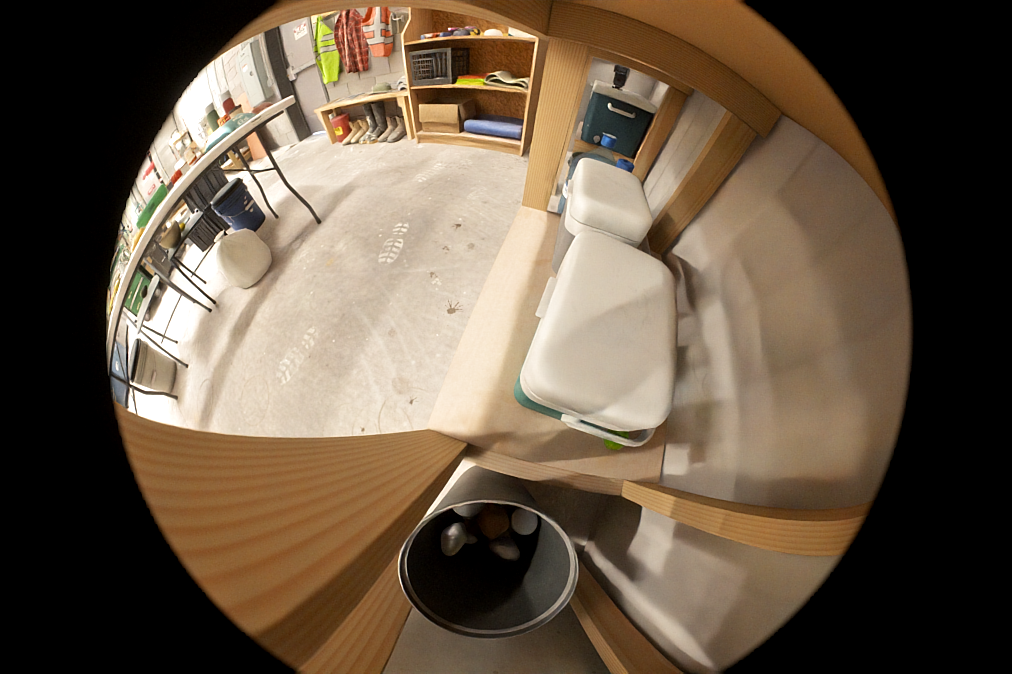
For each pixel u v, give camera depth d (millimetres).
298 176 1259
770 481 155
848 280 87
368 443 162
